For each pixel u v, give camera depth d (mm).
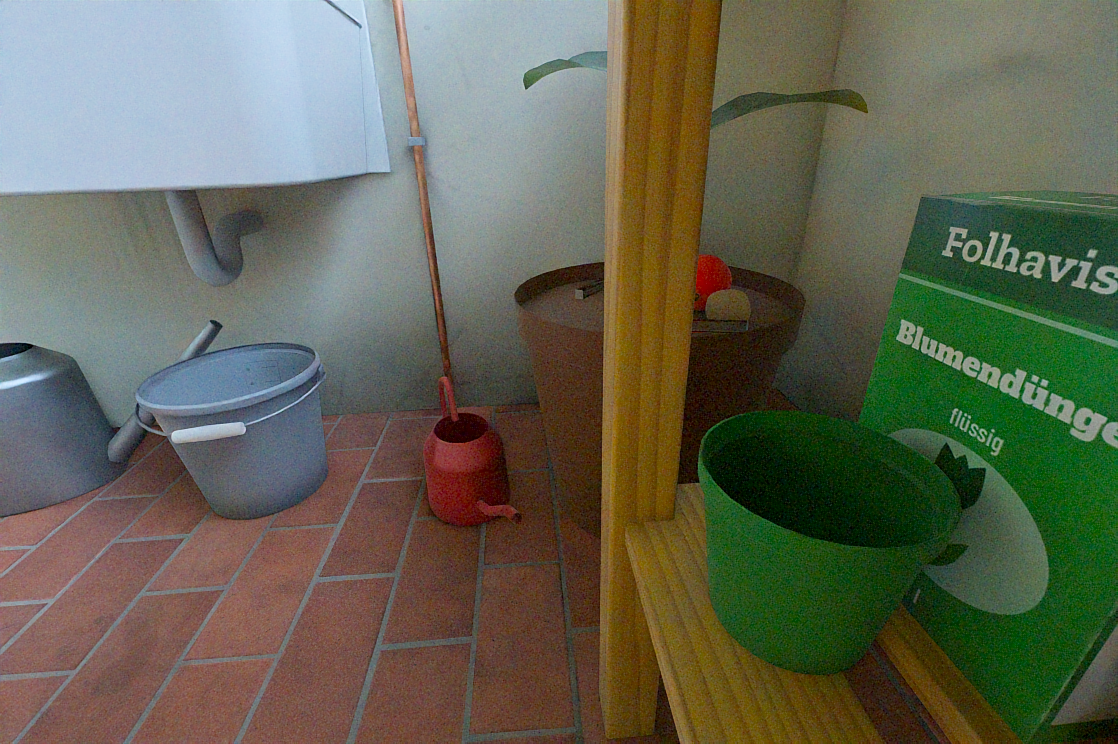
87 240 848
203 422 637
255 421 644
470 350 984
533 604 582
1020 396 201
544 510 733
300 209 851
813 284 911
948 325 232
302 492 761
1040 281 190
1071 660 188
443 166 839
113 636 560
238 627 566
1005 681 215
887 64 701
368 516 734
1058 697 194
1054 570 192
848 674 495
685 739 219
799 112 842
